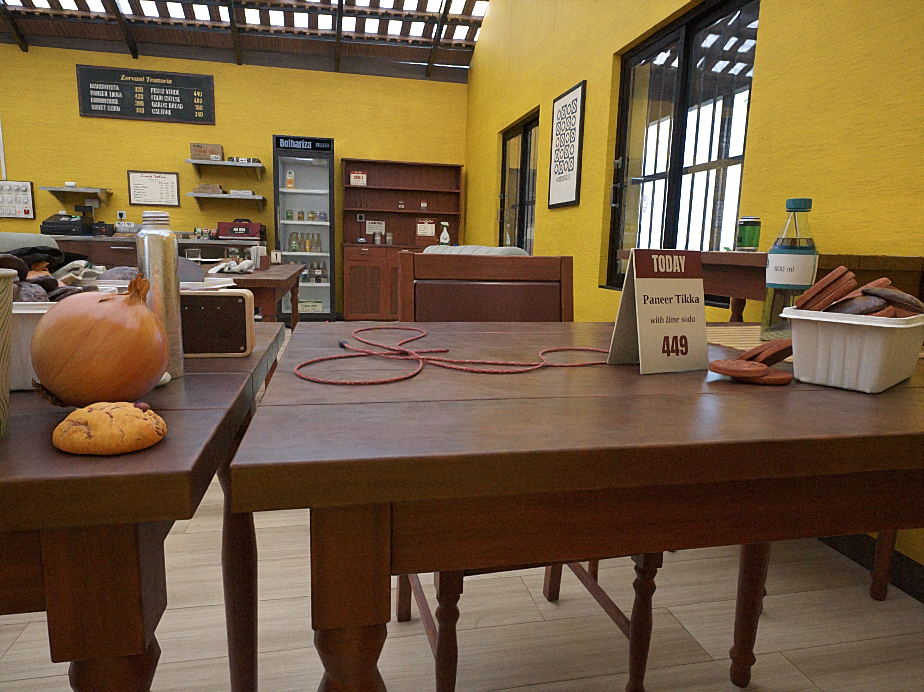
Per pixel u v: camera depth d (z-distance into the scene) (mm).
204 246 5965
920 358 808
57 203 6130
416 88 6684
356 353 730
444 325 1012
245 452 377
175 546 1739
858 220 1740
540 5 4389
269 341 800
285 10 5738
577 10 3726
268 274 2631
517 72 4951
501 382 594
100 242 5743
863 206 1723
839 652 1353
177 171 6315
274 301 2377
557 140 4020
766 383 614
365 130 6645
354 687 456
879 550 1547
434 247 3441
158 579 435
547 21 4249
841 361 599
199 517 1925
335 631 443
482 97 6122
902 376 635
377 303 6559
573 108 3748
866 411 520
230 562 948
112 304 438
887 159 1647
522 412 487
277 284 2326
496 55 5584
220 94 6279
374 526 428
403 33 6230
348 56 6493
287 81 6394
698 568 1697
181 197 6365
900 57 1607
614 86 3291
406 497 382
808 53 1918
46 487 331
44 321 426
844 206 1787
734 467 432
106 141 6130
